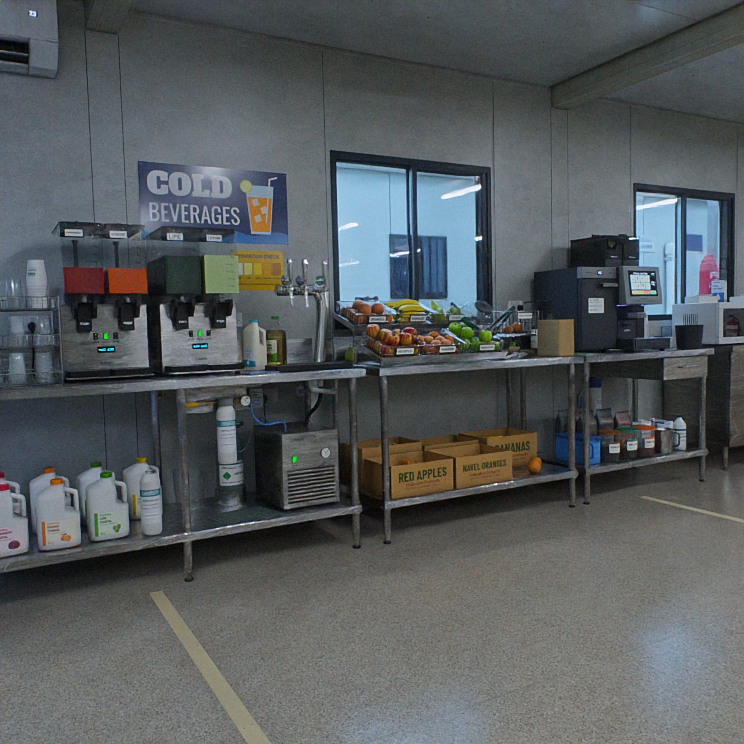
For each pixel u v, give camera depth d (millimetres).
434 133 4376
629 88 4874
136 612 2797
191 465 3737
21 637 2593
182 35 3612
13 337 3303
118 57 3468
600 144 5059
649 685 2141
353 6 3517
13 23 3042
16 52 3129
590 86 4505
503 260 4682
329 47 4007
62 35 3345
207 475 3781
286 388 3978
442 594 2903
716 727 1913
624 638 2461
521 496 4498
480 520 3975
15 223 3285
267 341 3633
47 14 3102
